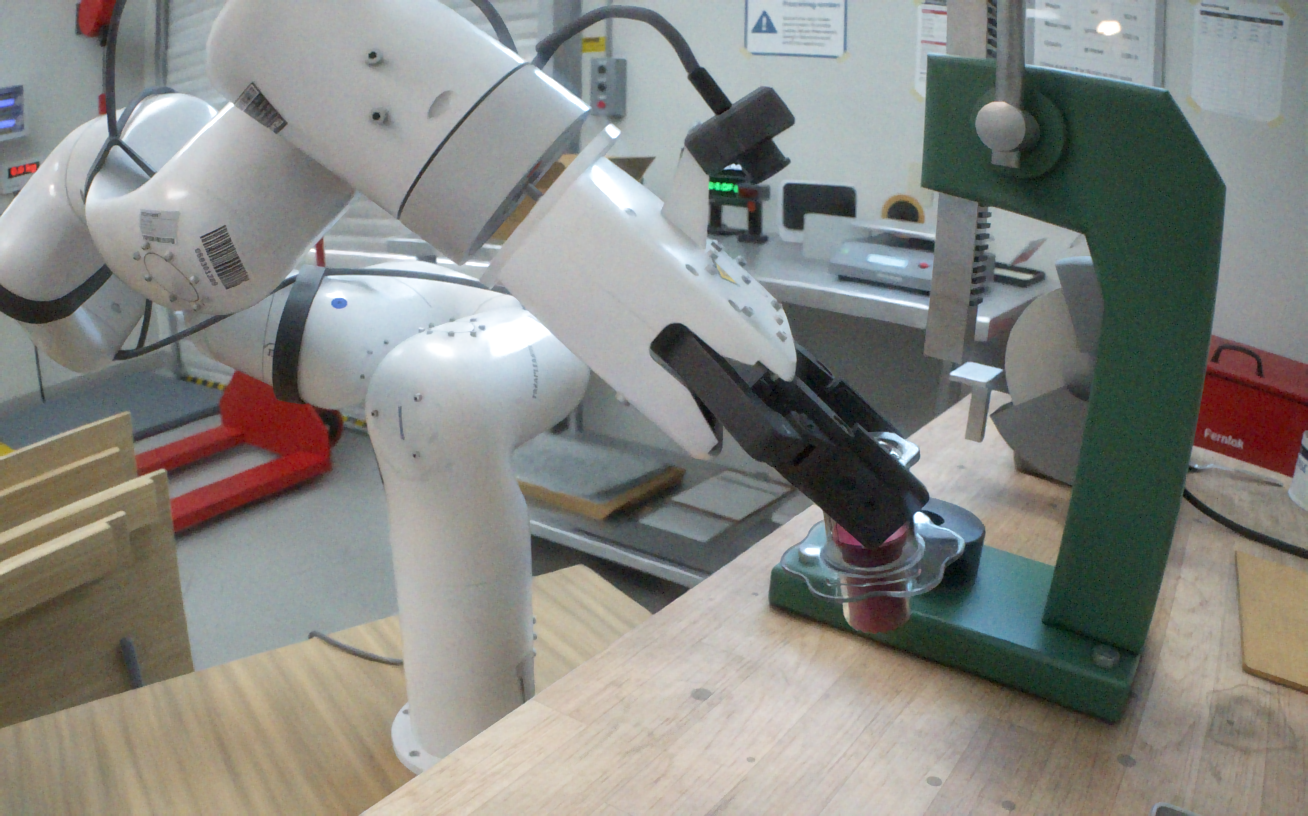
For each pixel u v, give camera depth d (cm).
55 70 353.8
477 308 66.0
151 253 33.6
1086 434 46.7
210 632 230.7
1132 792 43.0
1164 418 43.4
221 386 426.0
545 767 45.7
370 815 42.3
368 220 330.9
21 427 378.6
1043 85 40.1
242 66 27.5
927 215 218.4
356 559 267.7
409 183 29.4
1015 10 36.1
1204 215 37.8
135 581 130.1
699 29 232.0
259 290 35.6
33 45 337.5
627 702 50.6
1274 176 158.9
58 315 51.2
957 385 163.7
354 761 69.8
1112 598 49.0
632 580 257.7
